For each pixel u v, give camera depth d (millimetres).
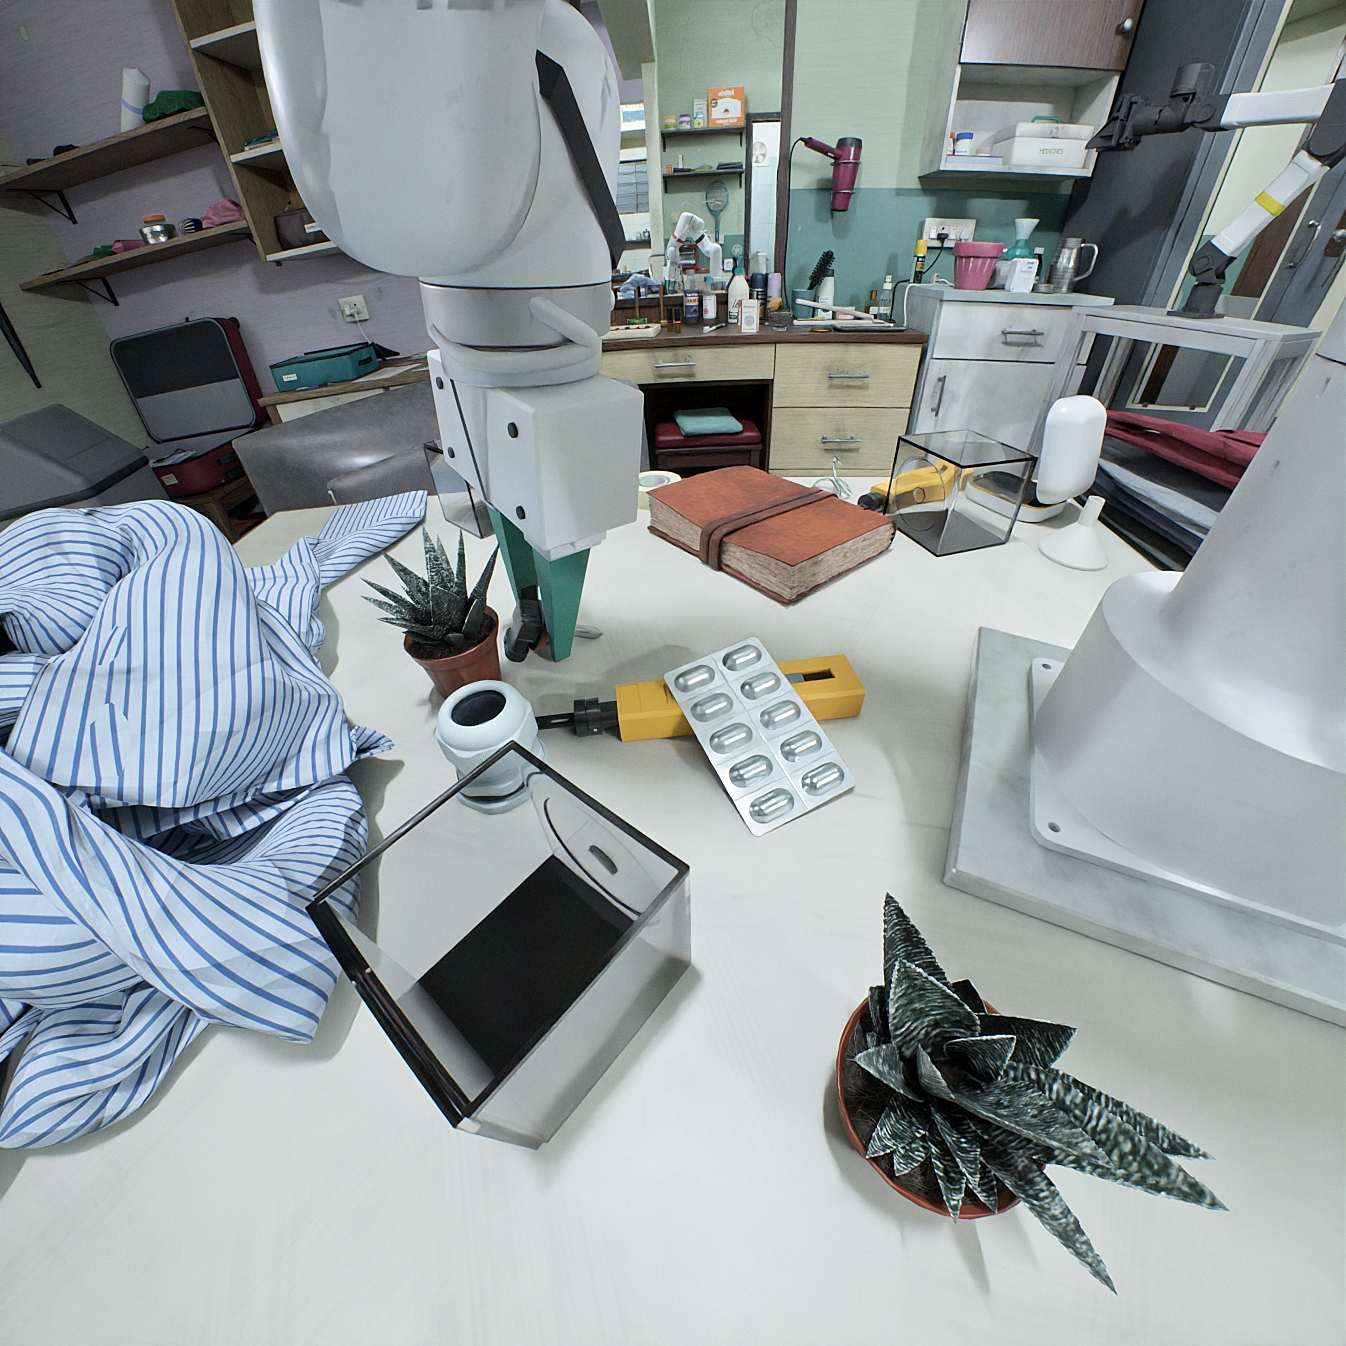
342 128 103
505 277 162
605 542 445
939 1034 114
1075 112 1280
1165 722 158
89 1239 121
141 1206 129
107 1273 116
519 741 227
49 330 1605
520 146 119
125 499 1433
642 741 272
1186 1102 134
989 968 174
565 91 125
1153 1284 106
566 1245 125
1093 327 1111
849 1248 121
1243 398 915
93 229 1573
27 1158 135
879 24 1216
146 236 1417
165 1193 132
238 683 199
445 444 265
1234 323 944
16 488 1226
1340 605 120
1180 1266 107
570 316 172
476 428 222
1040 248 1492
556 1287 118
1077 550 373
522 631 306
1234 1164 121
